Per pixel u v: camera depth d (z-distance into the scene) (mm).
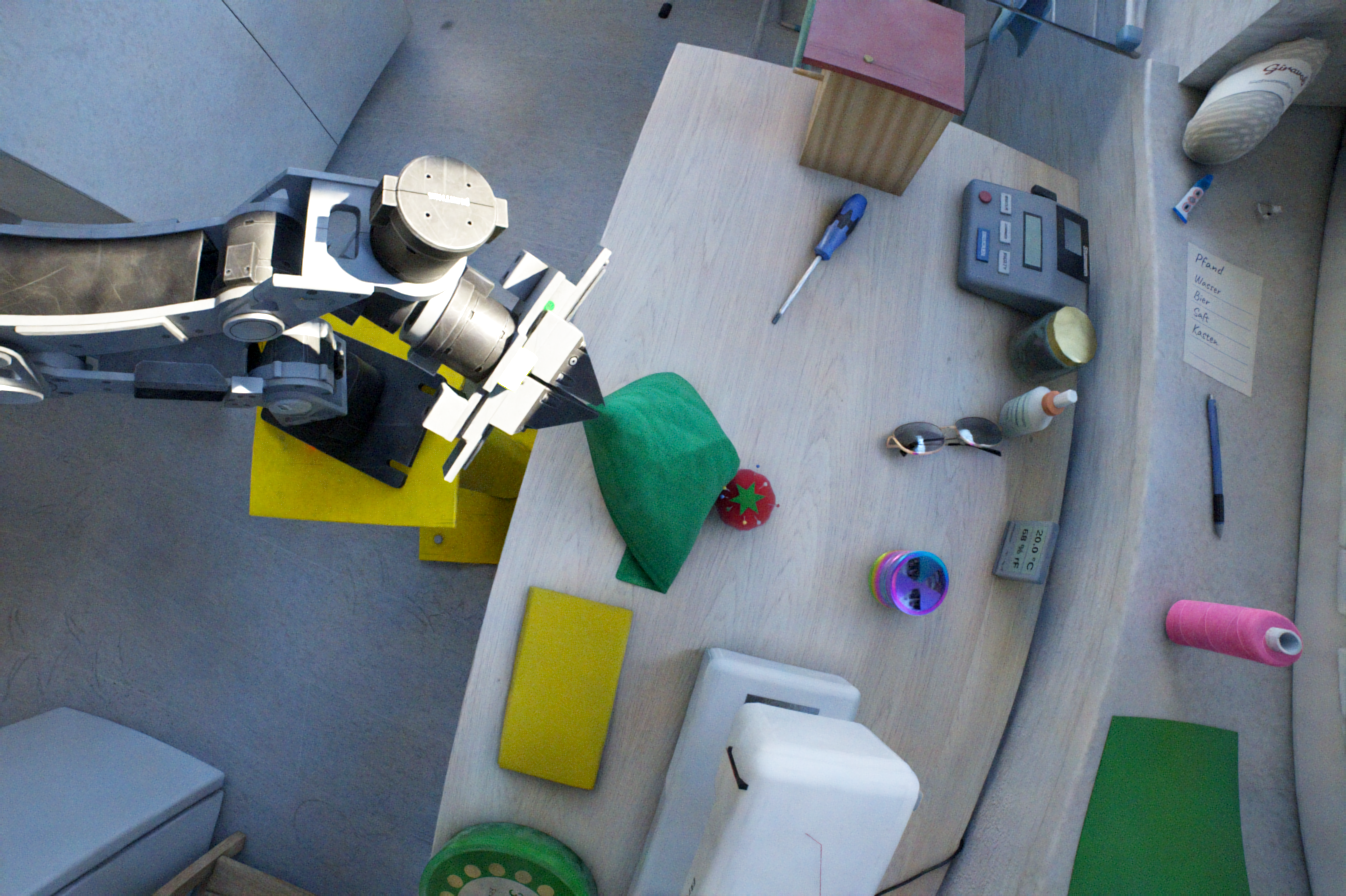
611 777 586
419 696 1304
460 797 579
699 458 552
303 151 1315
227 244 290
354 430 589
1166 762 412
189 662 1295
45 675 1281
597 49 1566
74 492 1361
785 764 334
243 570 1339
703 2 1602
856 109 559
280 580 1338
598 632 592
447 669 1315
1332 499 431
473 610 1337
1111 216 634
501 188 1492
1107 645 446
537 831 568
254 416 1400
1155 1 594
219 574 1336
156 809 1018
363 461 609
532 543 622
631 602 614
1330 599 416
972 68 1286
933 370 652
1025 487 634
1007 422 623
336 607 1332
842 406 646
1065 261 614
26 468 1370
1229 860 400
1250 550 444
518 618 611
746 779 336
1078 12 761
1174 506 451
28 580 1320
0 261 254
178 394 390
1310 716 410
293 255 317
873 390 648
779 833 323
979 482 634
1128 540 462
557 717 583
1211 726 418
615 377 648
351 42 1296
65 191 802
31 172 756
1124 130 610
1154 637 432
